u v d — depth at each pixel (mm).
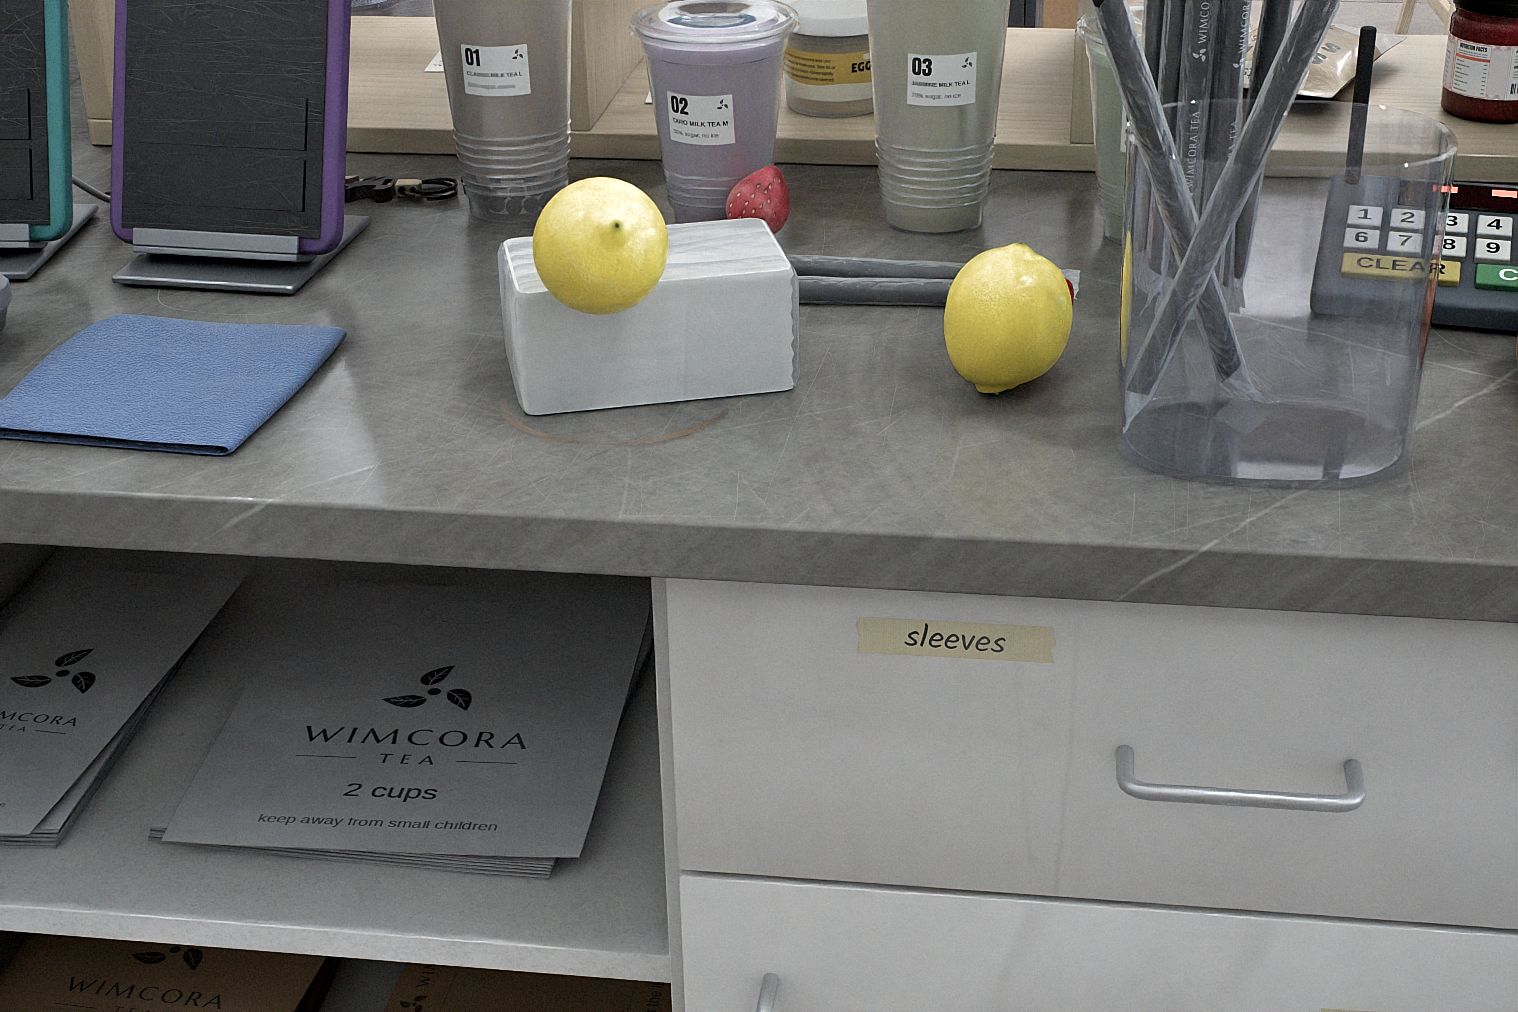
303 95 1207
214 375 1089
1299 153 1342
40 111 1235
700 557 957
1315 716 972
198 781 1256
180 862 1209
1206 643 963
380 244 1274
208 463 1011
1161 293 1159
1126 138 1211
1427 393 1056
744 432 1031
